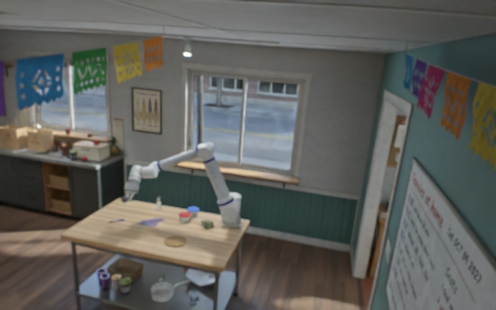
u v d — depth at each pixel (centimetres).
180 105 496.0
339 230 486.0
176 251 299.5
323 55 434.8
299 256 469.8
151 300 330.1
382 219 418.1
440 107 181.9
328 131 456.5
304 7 108.3
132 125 520.3
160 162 335.5
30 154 504.4
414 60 259.0
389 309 222.0
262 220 510.0
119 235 318.5
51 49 521.9
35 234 473.8
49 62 142.7
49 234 477.1
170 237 319.1
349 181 466.6
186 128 504.2
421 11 93.3
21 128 532.0
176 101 495.9
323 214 485.6
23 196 525.5
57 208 523.0
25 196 524.5
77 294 332.4
